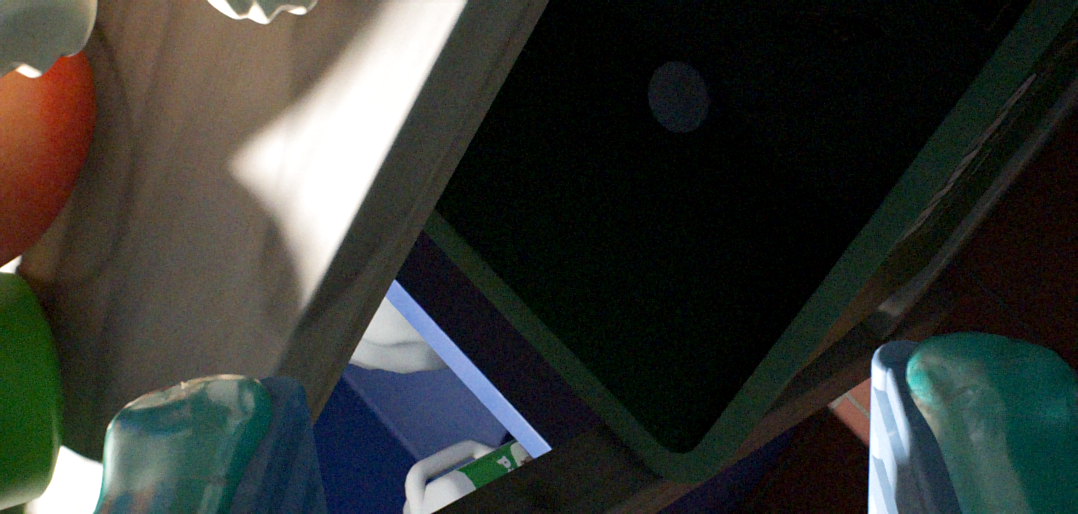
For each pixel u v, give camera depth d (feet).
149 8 1.291
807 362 3.289
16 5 0.955
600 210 3.487
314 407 1.728
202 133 1.287
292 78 1.212
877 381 0.373
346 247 1.233
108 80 1.343
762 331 3.427
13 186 1.215
